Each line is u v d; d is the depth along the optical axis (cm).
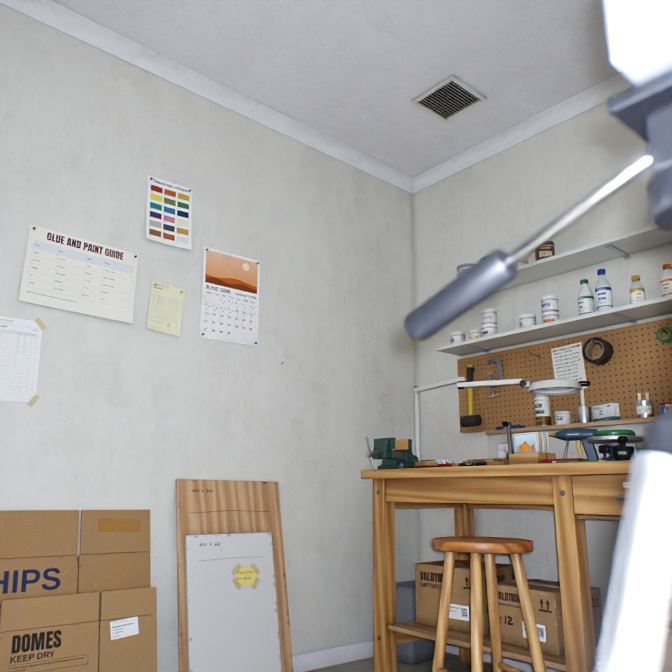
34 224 230.2
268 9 246.7
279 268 302.9
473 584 180.9
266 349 289.0
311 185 327.2
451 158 352.8
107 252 246.4
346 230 338.4
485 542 181.7
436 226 361.9
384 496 268.7
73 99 249.1
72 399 227.8
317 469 295.9
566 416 265.7
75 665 202.1
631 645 27.8
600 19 250.0
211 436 262.3
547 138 312.9
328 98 301.5
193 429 257.4
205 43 265.7
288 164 319.2
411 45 265.5
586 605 197.3
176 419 253.2
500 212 327.8
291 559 277.2
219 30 258.1
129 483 236.0
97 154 251.6
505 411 301.6
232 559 248.7
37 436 217.8
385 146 342.3
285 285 303.4
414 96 299.3
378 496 270.7
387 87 292.9
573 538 200.8
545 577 274.7
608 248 262.1
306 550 283.4
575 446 256.4
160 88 276.9
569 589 199.0
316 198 327.9
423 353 353.0
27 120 235.5
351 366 322.5
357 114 313.9
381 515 267.4
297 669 267.5
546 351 290.0
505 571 255.7
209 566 241.3
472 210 342.9
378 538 266.5
